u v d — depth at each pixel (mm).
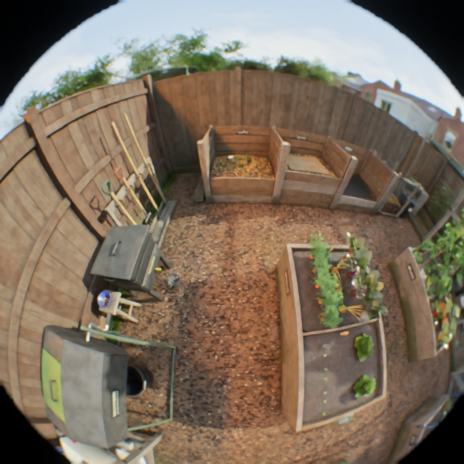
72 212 864
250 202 2237
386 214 2140
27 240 436
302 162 2042
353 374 693
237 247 1817
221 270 1657
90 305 1018
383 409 557
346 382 668
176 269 1663
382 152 1906
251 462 485
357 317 898
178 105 1704
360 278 932
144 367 1057
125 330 1252
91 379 352
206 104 1732
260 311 1409
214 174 2034
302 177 1821
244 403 920
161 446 546
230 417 836
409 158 1725
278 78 1335
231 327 1329
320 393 659
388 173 1600
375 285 855
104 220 1291
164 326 1315
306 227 1984
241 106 1769
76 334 566
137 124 1485
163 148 2234
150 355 1141
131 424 648
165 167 2557
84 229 1030
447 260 650
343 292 1069
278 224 2011
